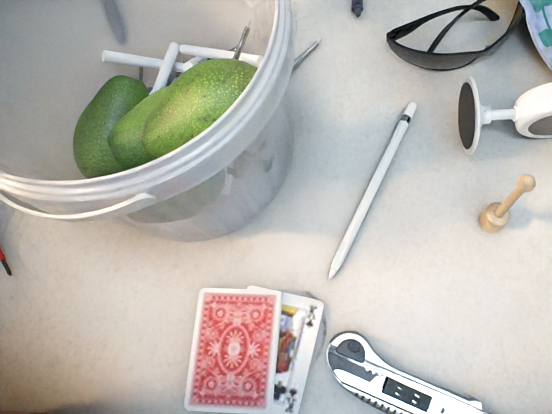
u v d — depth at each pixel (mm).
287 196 467
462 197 469
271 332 415
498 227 441
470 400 408
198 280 443
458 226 461
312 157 479
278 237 456
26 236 453
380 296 441
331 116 492
